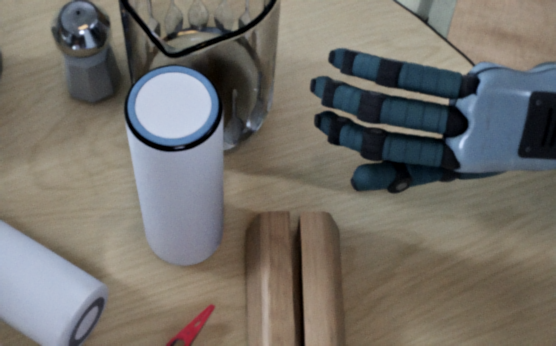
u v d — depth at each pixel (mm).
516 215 691
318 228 645
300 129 711
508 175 703
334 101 558
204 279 665
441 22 1633
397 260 675
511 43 1090
